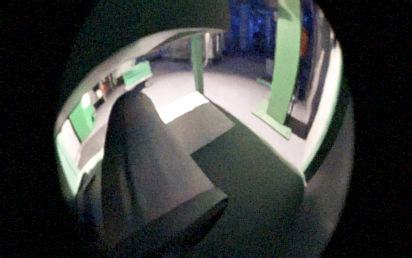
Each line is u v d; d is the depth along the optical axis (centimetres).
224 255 14.4
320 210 7.9
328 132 11.4
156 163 9.4
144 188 7.6
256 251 13.5
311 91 65.6
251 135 36.9
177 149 14.1
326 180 10.3
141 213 5.5
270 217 17.9
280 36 35.7
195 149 34.2
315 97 45.0
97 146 56.4
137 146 10.3
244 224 18.4
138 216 5.7
